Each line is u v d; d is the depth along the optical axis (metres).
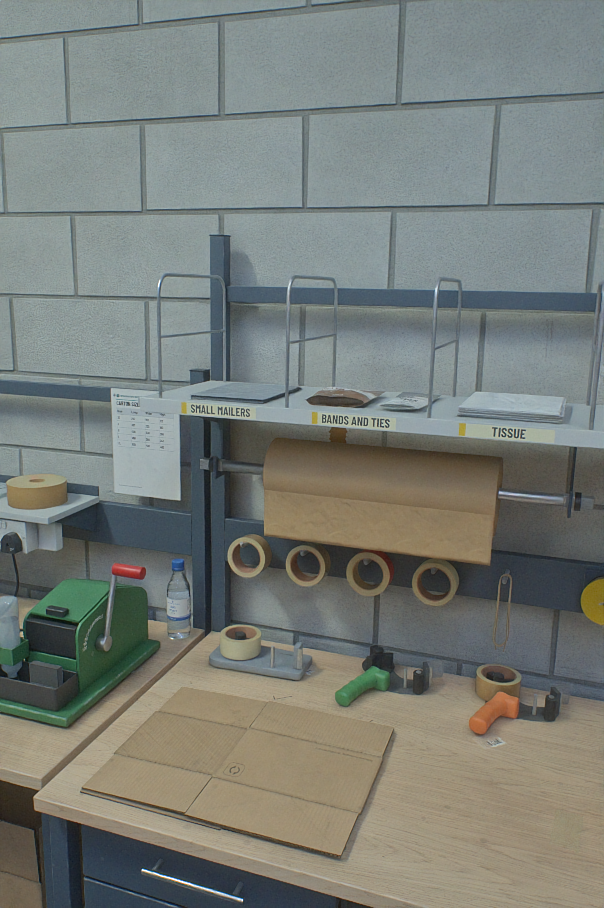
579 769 1.531
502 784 1.480
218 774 1.469
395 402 1.522
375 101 1.767
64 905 1.503
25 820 2.168
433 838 1.330
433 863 1.272
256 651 1.915
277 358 1.971
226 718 1.664
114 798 1.411
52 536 2.018
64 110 2.035
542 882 1.235
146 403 1.628
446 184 1.750
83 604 1.765
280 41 1.812
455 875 1.246
